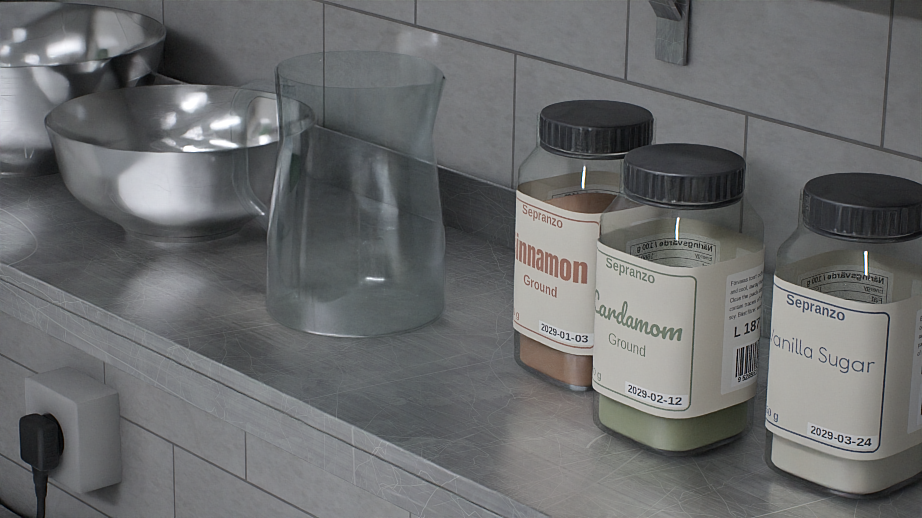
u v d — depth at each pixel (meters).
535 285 1.307
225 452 1.874
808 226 1.157
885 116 1.303
